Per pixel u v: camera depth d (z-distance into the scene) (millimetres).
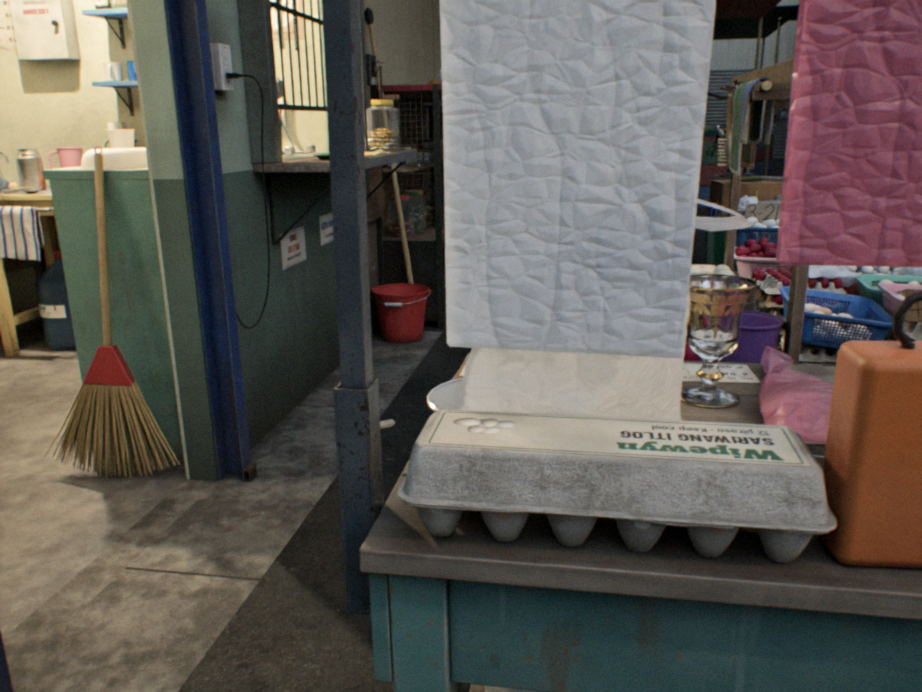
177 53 2020
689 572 520
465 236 558
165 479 2350
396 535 572
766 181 5328
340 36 504
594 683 584
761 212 3805
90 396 2325
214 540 1999
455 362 3464
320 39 3112
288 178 2797
